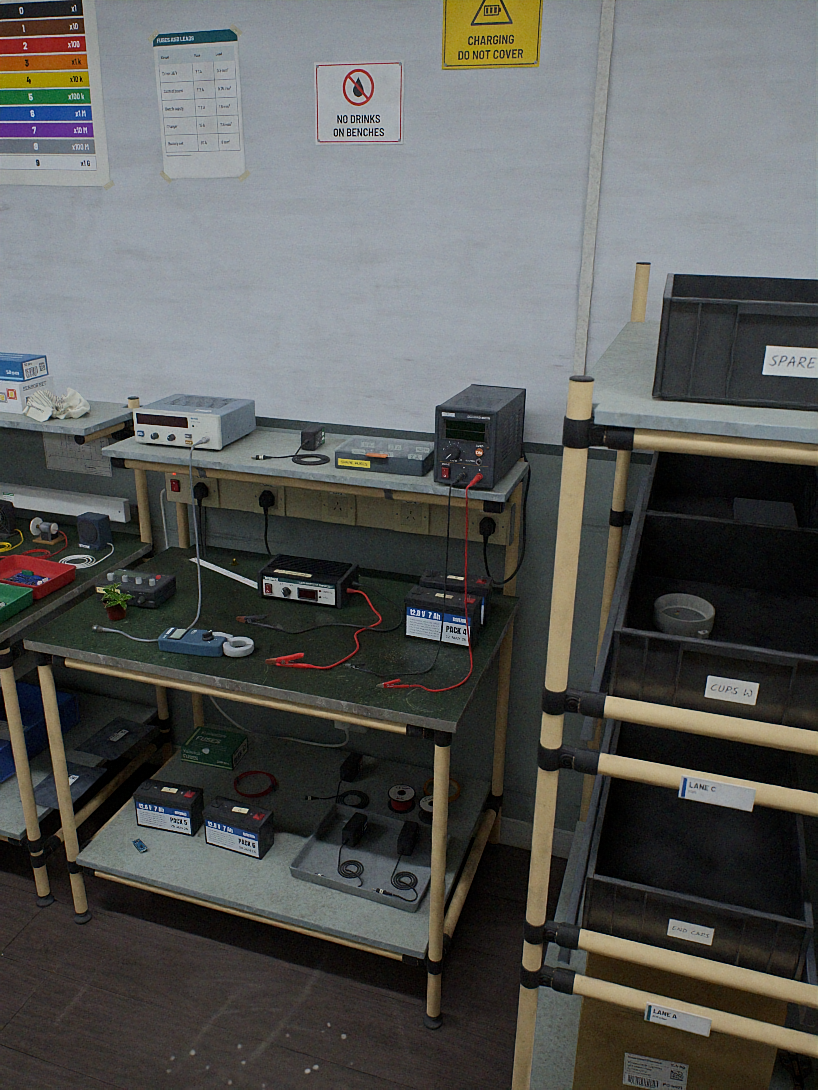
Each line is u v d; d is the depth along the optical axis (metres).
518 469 1.888
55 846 2.130
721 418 0.971
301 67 1.868
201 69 1.934
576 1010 1.668
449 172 1.846
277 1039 1.803
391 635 1.866
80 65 2.018
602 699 1.131
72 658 1.812
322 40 1.837
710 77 1.643
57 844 2.137
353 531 2.204
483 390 1.871
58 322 2.270
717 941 1.230
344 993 1.912
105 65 2.001
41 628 1.870
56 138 2.098
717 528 1.416
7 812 2.134
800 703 1.078
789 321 0.985
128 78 1.995
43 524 2.324
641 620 1.349
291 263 2.021
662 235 1.759
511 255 1.863
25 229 2.209
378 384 2.053
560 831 2.298
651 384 1.147
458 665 1.750
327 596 1.969
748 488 1.774
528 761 2.268
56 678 2.699
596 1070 1.467
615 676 1.144
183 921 2.095
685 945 1.251
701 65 1.641
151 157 2.041
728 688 1.100
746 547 1.414
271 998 1.896
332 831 2.100
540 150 1.777
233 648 1.755
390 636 1.862
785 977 1.218
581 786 2.244
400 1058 1.767
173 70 1.955
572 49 1.699
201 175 2.016
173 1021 1.838
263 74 1.898
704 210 1.721
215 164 1.997
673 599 1.366
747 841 1.458
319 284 2.017
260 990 1.915
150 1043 1.789
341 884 1.906
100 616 1.928
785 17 1.576
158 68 1.964
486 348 1.946
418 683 1.682
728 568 1.437
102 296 2.204
